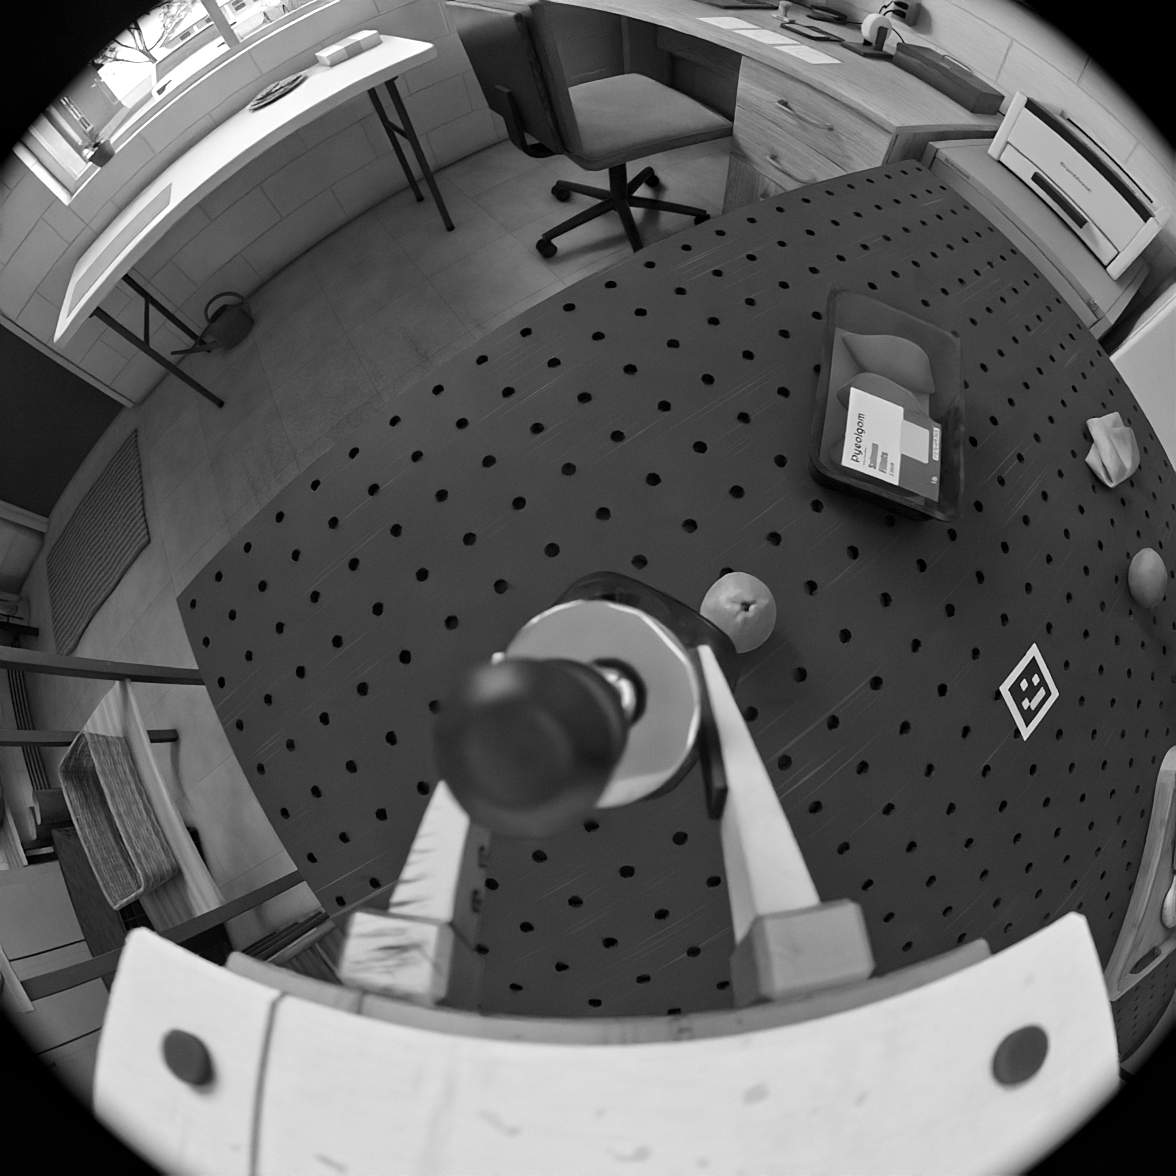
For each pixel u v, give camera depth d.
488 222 1.386
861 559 0.402
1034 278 0.442
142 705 1.204
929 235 0.461
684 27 0.618
